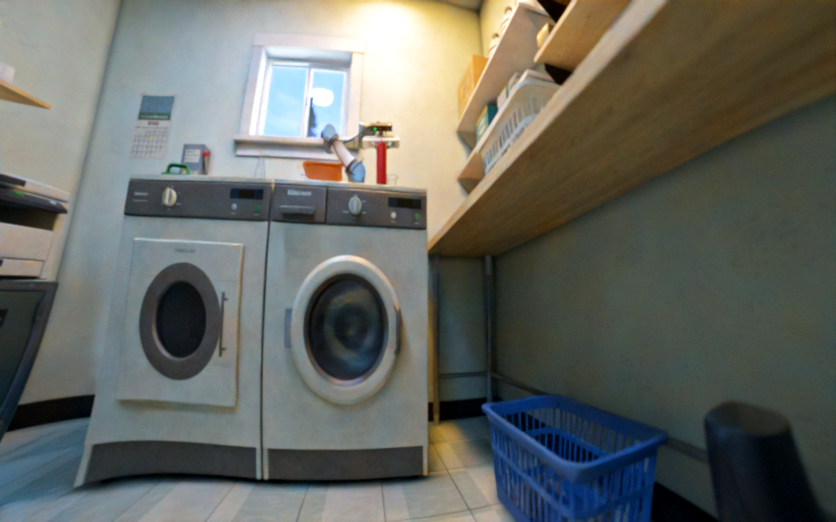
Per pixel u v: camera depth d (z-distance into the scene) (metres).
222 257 1.051
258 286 1.098
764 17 0.336
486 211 1.159
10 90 1.170
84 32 1.577
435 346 1.839
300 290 1.103
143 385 0.913
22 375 1.067
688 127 0.563
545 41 1.006
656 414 0.775
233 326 1.026
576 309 1.207
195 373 0.963
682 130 0.577
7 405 1.046
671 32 0.359
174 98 1.764
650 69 0.430
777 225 0.519
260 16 1.989
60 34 1.482
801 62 0.405
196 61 1.835
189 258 1.019
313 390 1.063
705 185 0.658
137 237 1.007
